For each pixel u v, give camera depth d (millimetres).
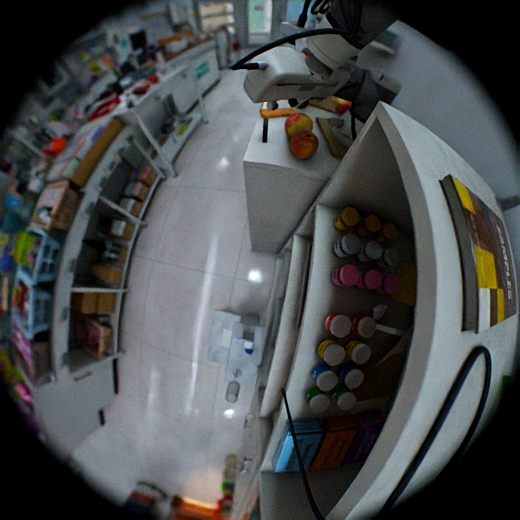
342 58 82
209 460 802
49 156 489
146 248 1244
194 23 1679
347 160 214
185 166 1427
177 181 1386
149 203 1337
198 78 1393
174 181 1387
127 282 1177
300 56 107
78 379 514
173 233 1274
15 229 318
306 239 628
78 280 853
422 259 77
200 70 1325
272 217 606
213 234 1275
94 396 622
